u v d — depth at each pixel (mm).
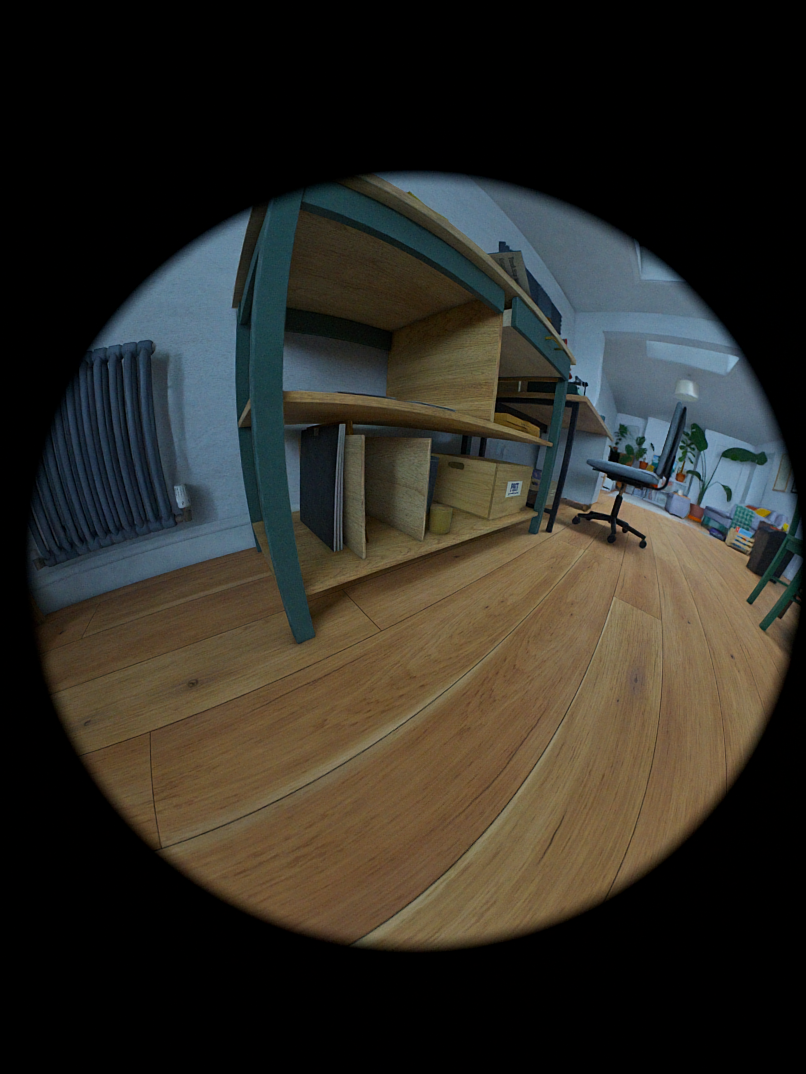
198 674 345
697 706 287
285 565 381
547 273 1168
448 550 919
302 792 223
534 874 135
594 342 1716
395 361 798
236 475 708
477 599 651
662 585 772
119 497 395
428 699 380
